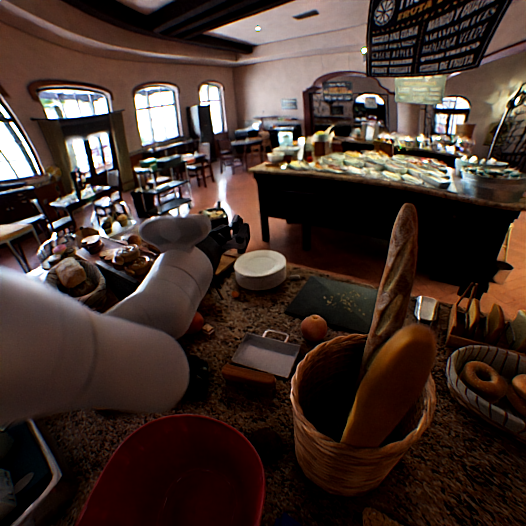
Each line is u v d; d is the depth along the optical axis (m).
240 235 0.411
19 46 4.425
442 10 2.084
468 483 0.432
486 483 0.434
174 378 0.201
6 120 4.449
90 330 0.135
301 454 0.433
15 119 4.528
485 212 1.946
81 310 0.139
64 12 4.242
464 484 0.431
